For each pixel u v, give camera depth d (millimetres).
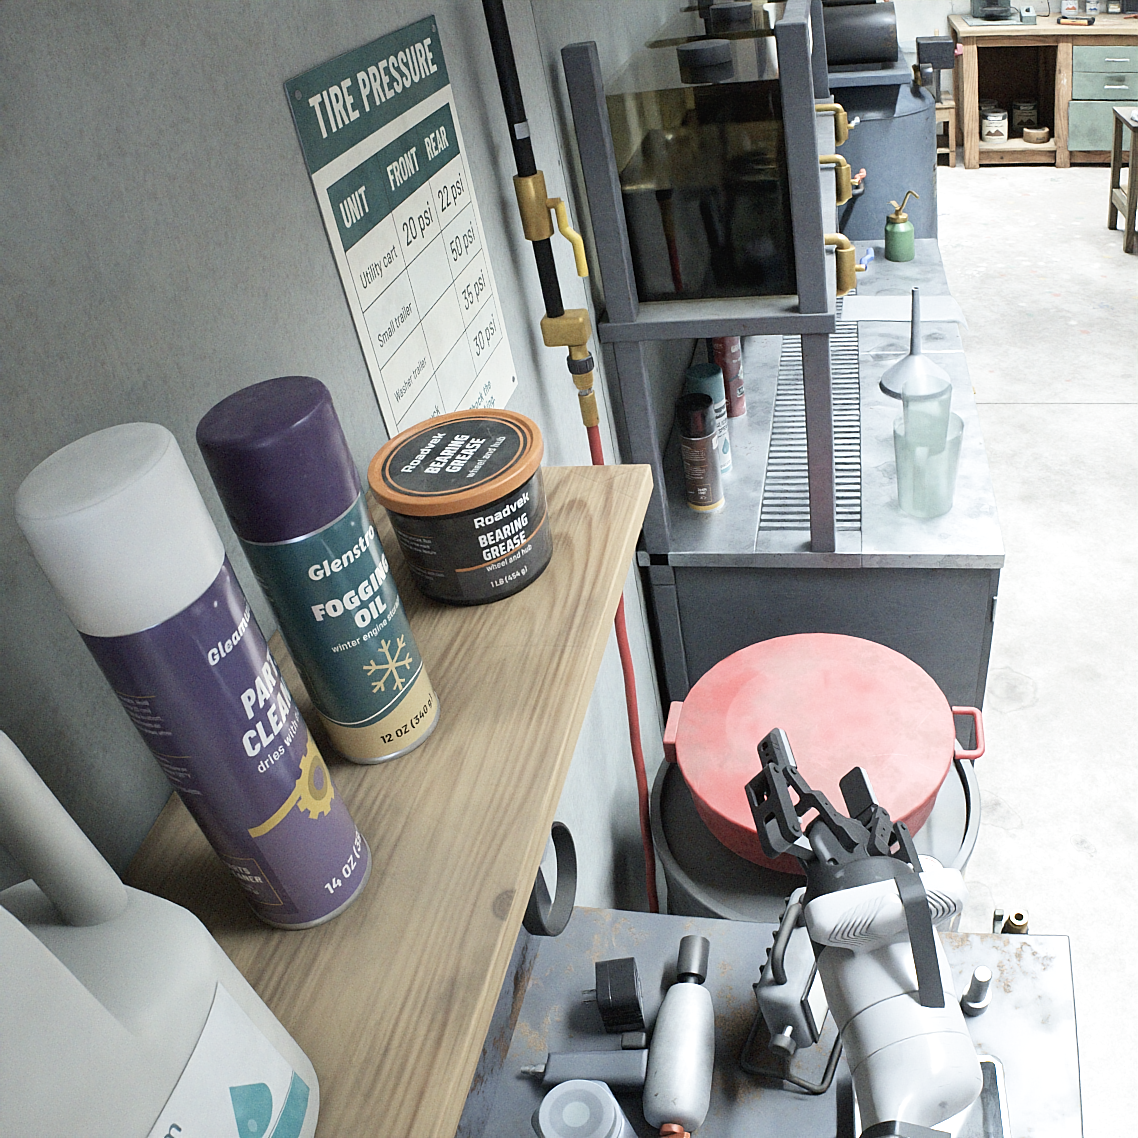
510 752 512
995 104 5855
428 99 842
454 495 562
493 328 1008
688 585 1670
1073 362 3669
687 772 1294
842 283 1494
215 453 412
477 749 518
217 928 450
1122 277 4225
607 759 1479
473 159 953
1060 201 5130
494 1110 950
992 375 3689
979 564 1487
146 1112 262
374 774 516
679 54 1328
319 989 414
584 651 564
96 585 320
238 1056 308
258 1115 315
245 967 429
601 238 1314
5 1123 212
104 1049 248
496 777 500
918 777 1206
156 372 519
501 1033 983
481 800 489
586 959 1080
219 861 484
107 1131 246
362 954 426
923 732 1258
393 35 770
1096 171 5486
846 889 556
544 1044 1003
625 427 1576
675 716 1379
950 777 1392
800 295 1295
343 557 451
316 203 674
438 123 864
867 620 1623
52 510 306
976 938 999
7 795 273
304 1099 349
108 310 480
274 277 628
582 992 1003
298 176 650
